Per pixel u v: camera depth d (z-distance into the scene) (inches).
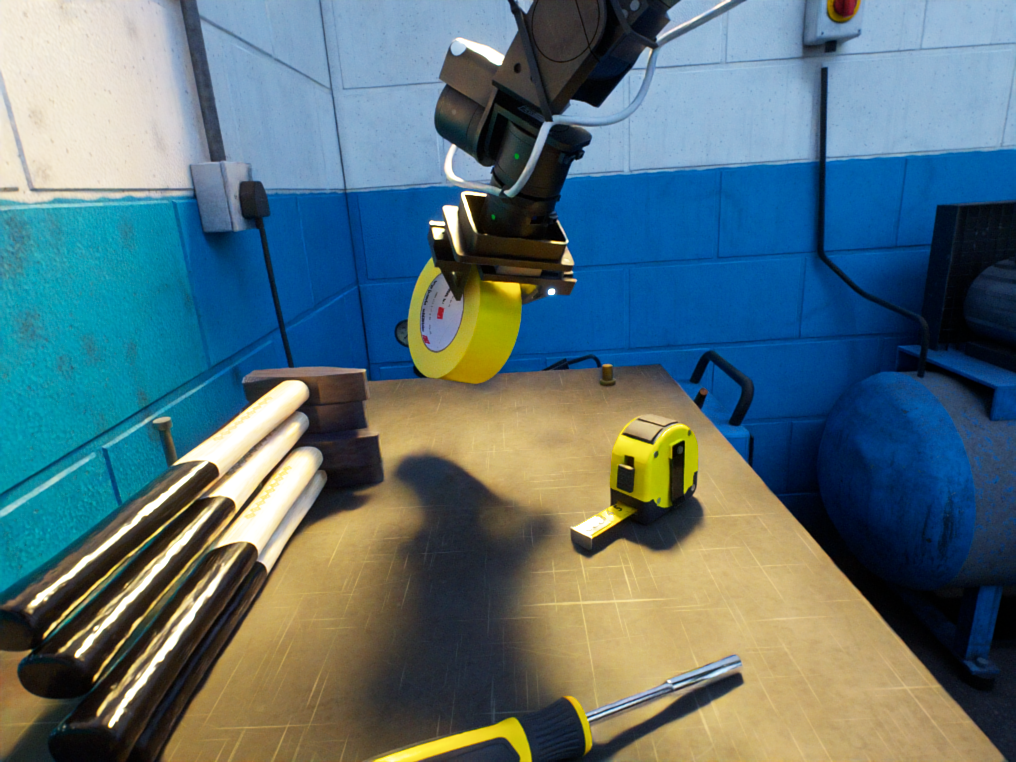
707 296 62.54
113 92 24.93
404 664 13.84
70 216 22.05
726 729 11.70
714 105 57.17
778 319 63.22
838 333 63.64
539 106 16.52
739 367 64.78
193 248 30.45
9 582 18.59
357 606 15.92
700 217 60.18
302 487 19.30
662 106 57.20
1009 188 59.31
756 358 64.48
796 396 65.76
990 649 56.81
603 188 59.40
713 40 55.54
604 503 20.23
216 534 15.31
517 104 18.18
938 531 47.13
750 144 58.19
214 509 15.50
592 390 31.37
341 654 14.27
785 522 18.46
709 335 63.75
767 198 59.64
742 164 58.84
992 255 56.21
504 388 32.58
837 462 55.58
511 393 31.71
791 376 65.09
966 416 48.01
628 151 58.51
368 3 54.72
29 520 19.47
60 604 11.23
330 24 55.34
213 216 31.16
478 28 55.30
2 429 18.67
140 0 27.17
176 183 29.29
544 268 20.45
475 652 14.06
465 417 28.76
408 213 60.15
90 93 23.53
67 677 10.76
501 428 27.15
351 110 57.37
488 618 15.15
